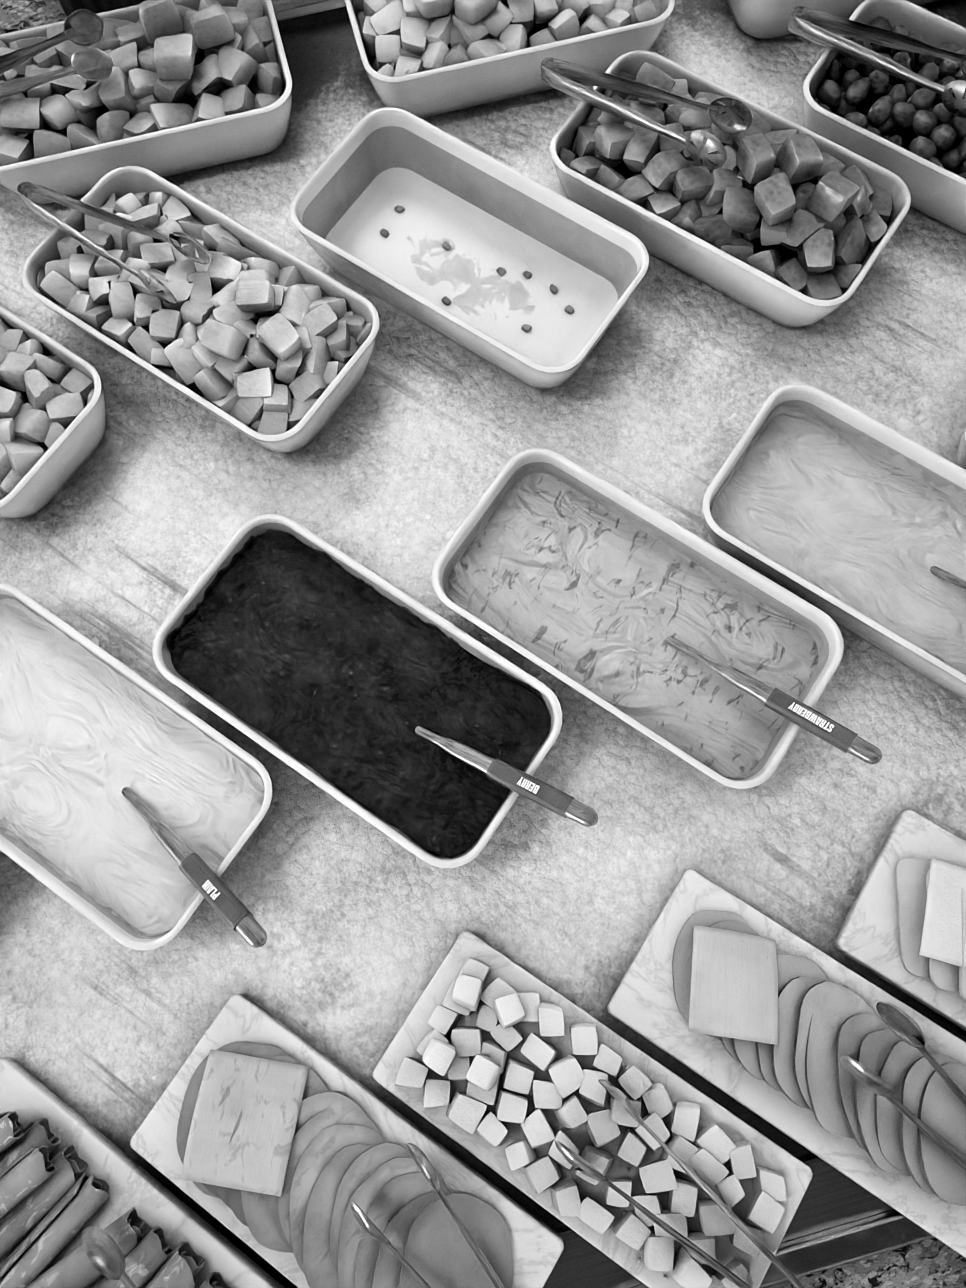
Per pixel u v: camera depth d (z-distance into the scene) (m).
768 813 0.804
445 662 0.788
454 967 0.756
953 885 0.743
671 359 0.925
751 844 0.797
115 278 0.870
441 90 0.962
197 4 0.974
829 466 0.842
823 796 0.807
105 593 0.870
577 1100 0.701
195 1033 0.765
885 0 0.950
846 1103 0.690
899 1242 0.692
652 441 0.901
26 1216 0.689
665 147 0.896
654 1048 0.755
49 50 0.931
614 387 0.918
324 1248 0.671
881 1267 0.700
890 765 0.813
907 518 0.827
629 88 0.903
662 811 0.806
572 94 0.906
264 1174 0.681
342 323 0.868
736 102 0.864
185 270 0.872
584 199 0.925
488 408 0.914
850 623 0.800
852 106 0.933
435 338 0.937
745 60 1.023
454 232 0.961
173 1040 0.764
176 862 0.728
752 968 0.726
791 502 0.833
